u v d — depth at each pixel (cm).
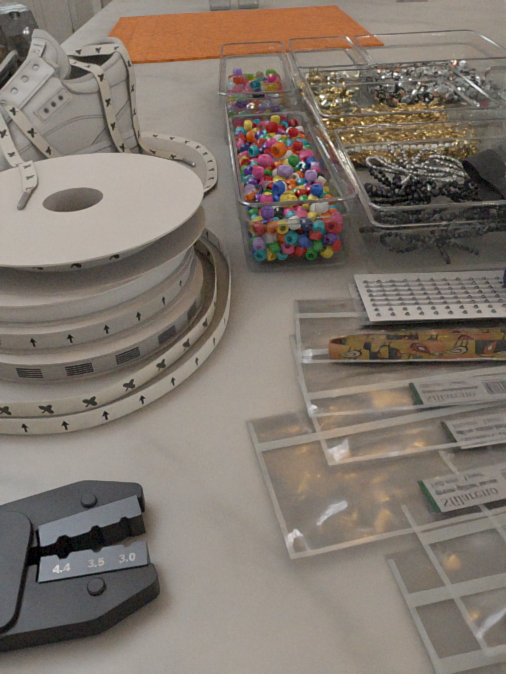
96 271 32.3
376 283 36.9
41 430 28.3
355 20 110.2
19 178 39.1
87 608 20.2
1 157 46.0
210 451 27.2
